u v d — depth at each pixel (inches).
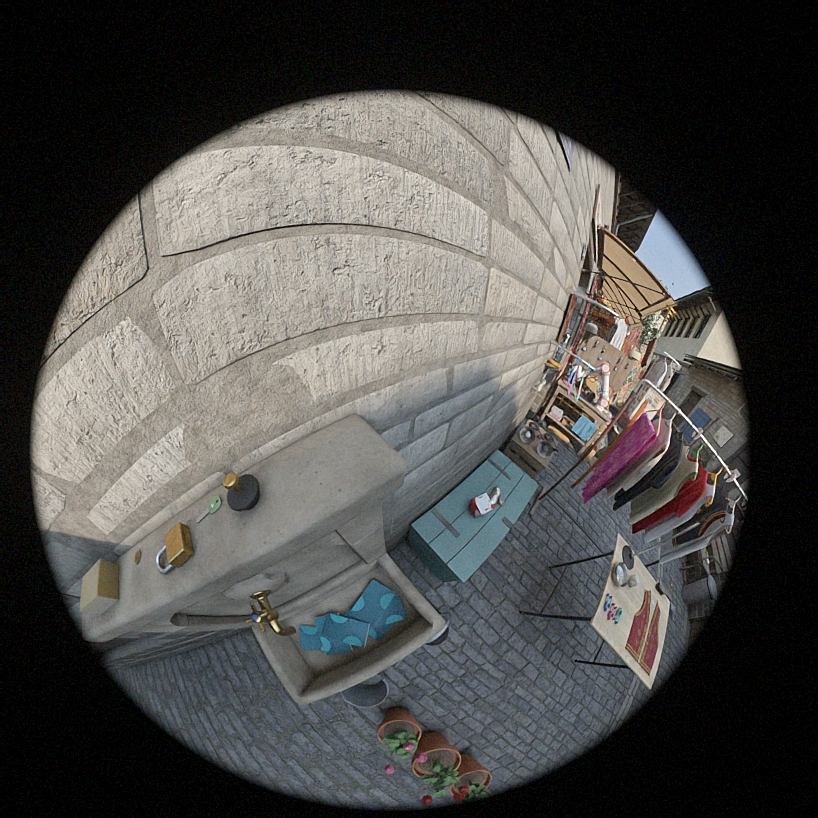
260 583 10.93
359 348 8.62
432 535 37.65
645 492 20.80
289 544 6.68
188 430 5.21
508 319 14.66
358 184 2.46
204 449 6.22
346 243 4.48
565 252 11.21
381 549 23.00
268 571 11.67
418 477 25.04
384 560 26.51
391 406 12.96
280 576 12.81
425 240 5.76
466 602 40.99
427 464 24.11
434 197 3.72
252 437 7.85
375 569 32.55
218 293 3.22
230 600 10.71
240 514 6.60
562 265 13.23
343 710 17.97
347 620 24.17
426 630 19.19
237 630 26.29
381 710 18.77
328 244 4.20
